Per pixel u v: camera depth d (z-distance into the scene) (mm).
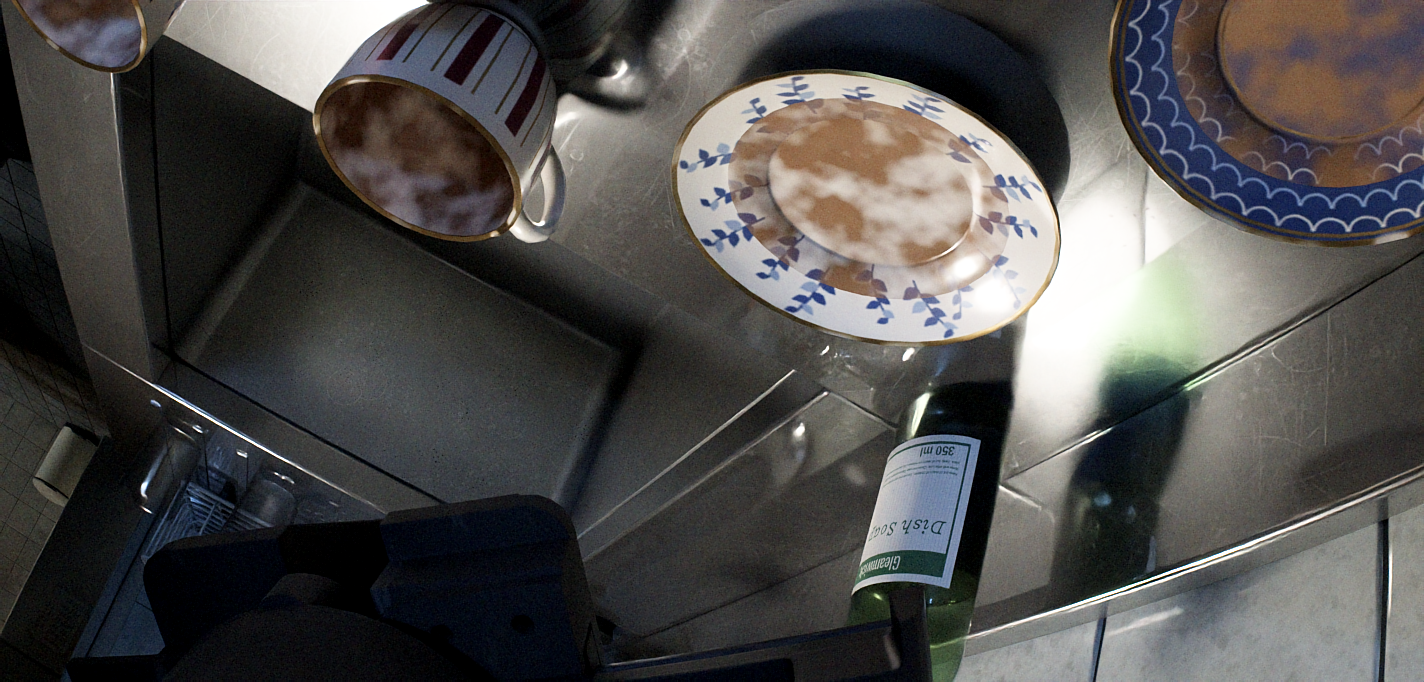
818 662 142
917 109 334
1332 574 316
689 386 779
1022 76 325
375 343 977
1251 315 373
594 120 410
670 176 423
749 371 655
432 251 1033
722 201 404
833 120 361
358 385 955
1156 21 272
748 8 341
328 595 140
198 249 811
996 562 494
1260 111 291
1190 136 301
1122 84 289
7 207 2829
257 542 156
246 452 926
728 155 383
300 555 162
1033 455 503
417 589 145
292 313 955
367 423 945
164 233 706
